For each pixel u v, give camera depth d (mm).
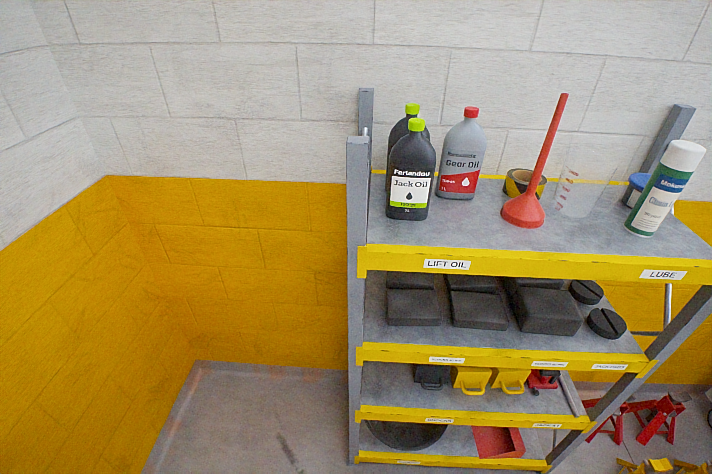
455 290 1089
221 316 1532
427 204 781
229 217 1188
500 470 1455
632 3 744
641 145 944
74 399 1010
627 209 870
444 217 822
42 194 885
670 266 692
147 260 1343
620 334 948
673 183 684
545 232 778
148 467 1384
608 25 774
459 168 834
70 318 992
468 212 842
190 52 867
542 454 1418
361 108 890
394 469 1457
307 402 1696
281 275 1348
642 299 1318
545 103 894
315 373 1779
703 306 759
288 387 1759
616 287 1286
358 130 927
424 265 728
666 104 872
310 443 1539
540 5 762
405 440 1461
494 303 1021
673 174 677
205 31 835
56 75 902
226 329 1590
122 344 1220
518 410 1166
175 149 1039
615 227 801
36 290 879
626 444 1534
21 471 836
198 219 1201
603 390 1739
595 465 1465
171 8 807
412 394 1212
